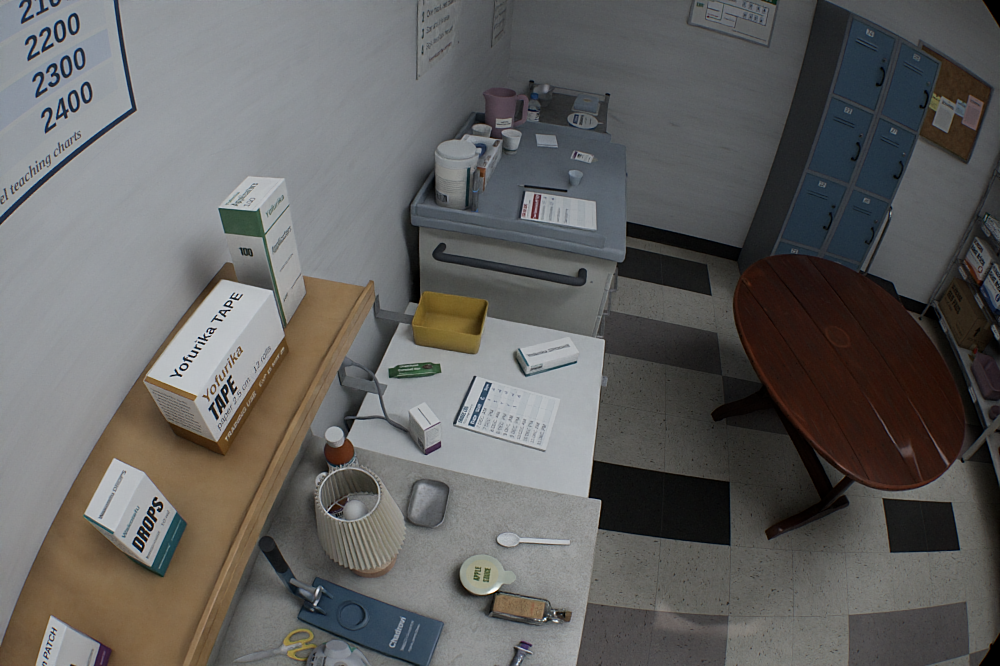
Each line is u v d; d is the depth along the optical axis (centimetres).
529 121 185.4
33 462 36.4
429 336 131.5
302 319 61.6
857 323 171.0
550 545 94.1
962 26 157.6
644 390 238.5
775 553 179.5
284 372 55.8
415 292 179.3
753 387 242.4
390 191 133.2
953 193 230.4
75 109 34.7
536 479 110.3
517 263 149.7
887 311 178.6
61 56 30.2
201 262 63.4
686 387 240.8
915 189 241.1
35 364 36.5
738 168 274.6
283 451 47.7
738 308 171.2
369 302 65.3
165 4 41.2
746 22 213.8
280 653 74.2
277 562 66.2
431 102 149.2
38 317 36.3
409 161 142.7
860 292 185.5
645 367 248.5
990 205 221.6
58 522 38.6
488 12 191.4
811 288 183.5
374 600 82.8
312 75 79.3
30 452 36.0
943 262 264.8
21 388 34.7
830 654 144.1
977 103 182.8
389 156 126.4
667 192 298.1
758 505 196.0
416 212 141.5
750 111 248.9
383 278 142.9
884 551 174.1
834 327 168.2
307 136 84.0
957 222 241.6
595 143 182.3
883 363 156.4
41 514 37.1
